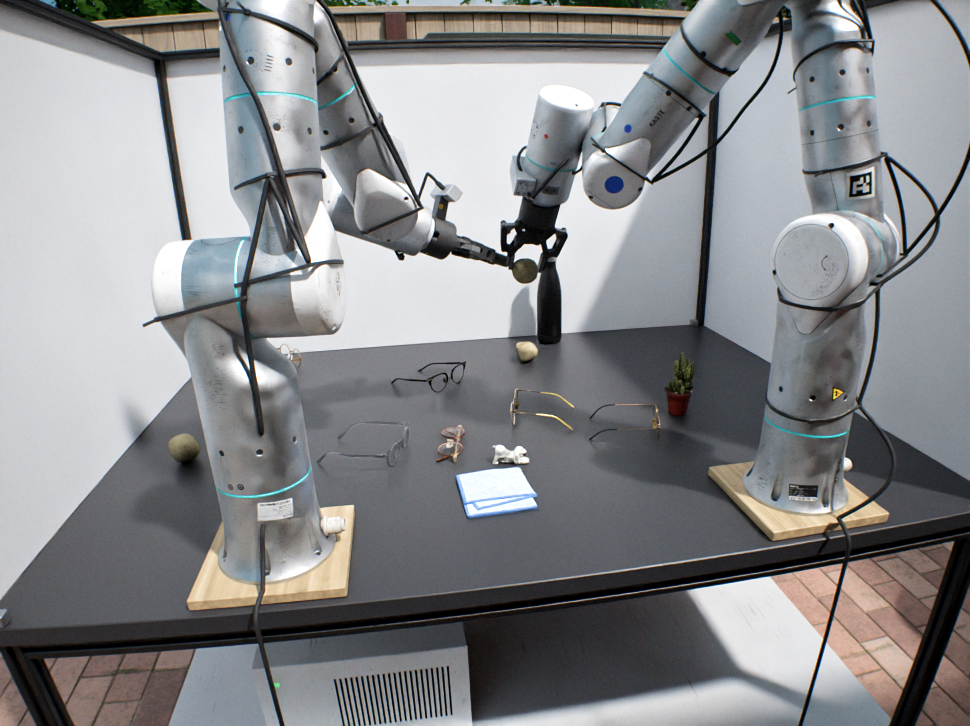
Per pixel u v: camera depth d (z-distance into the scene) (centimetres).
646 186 172.6
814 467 85.0
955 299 95.3
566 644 139.4
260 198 64.2
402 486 102.2
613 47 157.7
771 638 136.9
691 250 181.1
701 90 84.2
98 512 96.0
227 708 123.6
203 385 69.3
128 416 119.9
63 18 96.1
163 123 147.6
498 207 169.0
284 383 72.5
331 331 70.0
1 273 81.6
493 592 77.7
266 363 71.8
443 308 176.6
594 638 140.7
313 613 75.0
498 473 103.3
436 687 113.6
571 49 157.2
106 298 114.0
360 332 175.5
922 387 104.2
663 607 149.4
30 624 70.9
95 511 96.3
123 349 120.0
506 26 214.8
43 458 89.1
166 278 65.1
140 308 129.5
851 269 72.6
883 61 104.4
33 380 88.1
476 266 173.8
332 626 78.1
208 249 66.3
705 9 78.7
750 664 130.1
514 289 177.6
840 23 73.7
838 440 83.8
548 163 105.9
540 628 144.7
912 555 195.7
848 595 180.3
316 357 170.3
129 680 158.0
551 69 158.3
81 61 106.3
